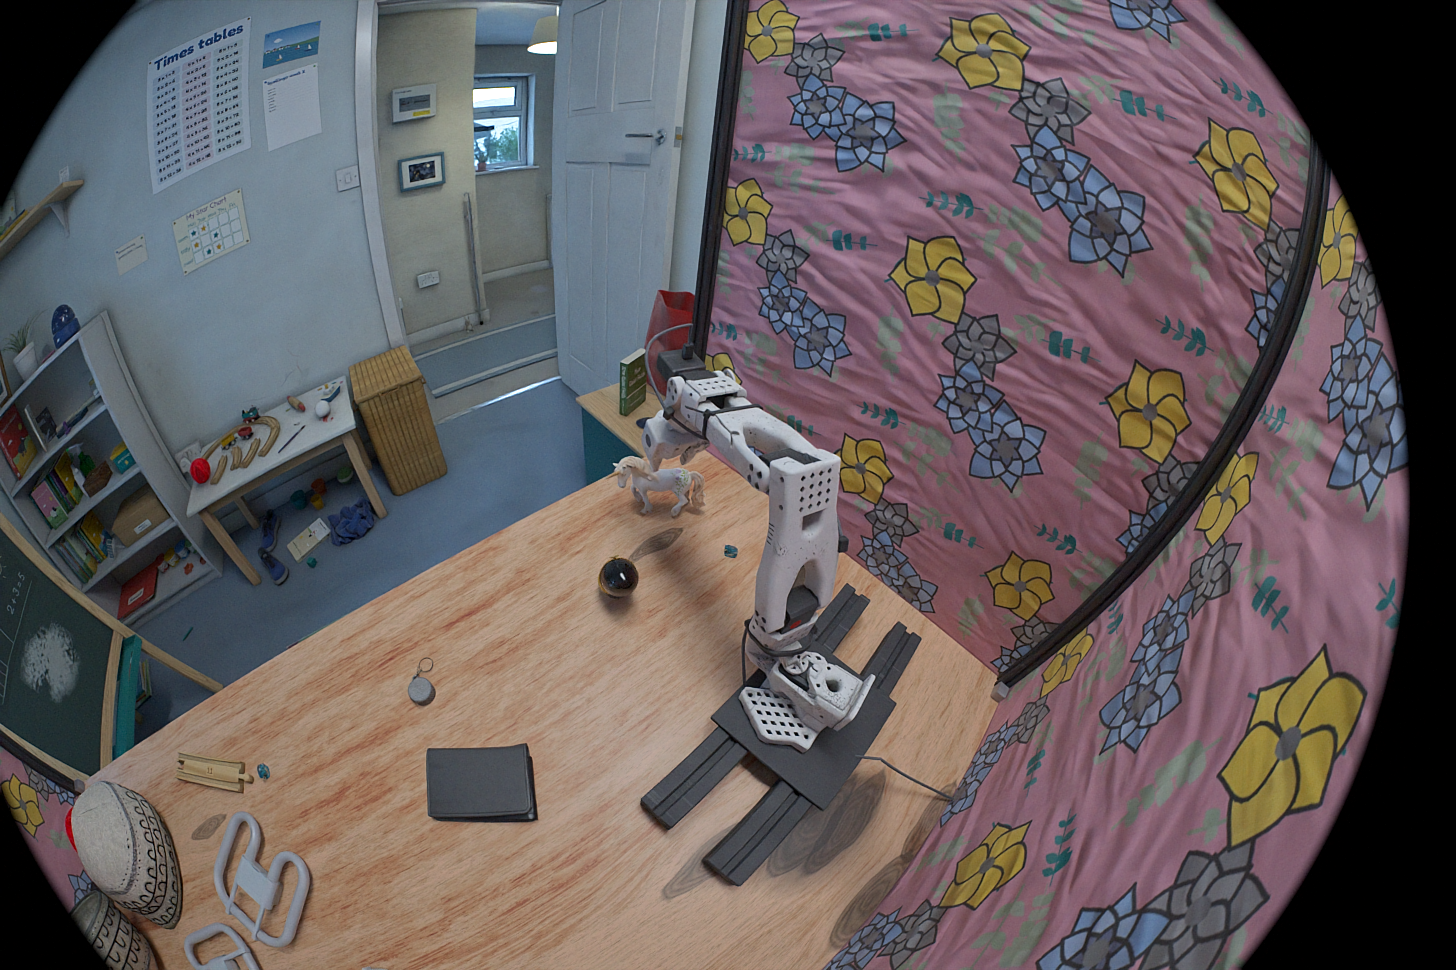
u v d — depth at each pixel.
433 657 0.447
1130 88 0.095
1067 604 0.361
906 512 0.506
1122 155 0.144
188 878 0.135
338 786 0.311
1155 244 0.163
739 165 0.444
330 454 1.595
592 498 0.656
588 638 0.493
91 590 0.617
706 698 0.451
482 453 1.842
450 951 0.218
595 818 0.347
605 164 1.287
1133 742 0.150
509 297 3.311
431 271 2.393
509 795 0.334
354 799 0.306
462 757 0.357
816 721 0.360
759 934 0.266
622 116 1.108
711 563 0.587
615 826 0.343
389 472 1.522
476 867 0.290
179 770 0.223
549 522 0.615
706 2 0.727
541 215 3.556
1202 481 0.188
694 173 1.153
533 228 3.597
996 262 0.296
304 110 0.696
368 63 0.722
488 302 3.224
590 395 1.382
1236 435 0.148
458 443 1.881
